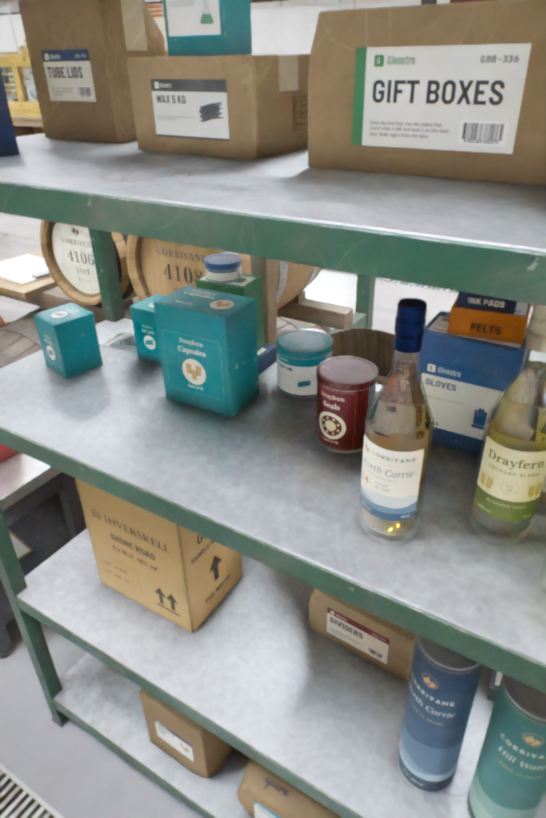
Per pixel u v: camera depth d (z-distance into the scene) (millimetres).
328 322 1864
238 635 1201
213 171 709
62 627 1229
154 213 583
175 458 884
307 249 509
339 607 1122
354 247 484
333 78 658
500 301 773
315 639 1189
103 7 862
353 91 653
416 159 650
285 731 1029
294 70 788
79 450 907
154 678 1121
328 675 1120
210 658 1156
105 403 1028
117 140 948
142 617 1243
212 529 776
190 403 1014
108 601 1282
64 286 1881
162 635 1204
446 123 618
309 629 1210
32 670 1699
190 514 787
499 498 683
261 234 527
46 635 1801
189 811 1375
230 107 761
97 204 619
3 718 1577
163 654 1166
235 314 911
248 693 1091
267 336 1261
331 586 698
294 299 1894
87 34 887
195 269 1520
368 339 1230
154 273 1606
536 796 807
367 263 485
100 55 892
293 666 1138
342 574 683
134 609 1262
